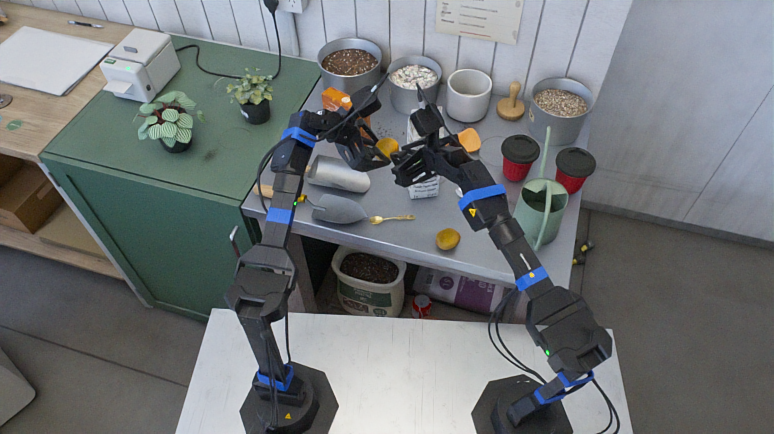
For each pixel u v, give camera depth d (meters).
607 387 1.248
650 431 1.885
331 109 1.431
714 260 2.311
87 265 2.057
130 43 1.568
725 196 2.203
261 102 1.488
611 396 1.236
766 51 1.721
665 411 1.927
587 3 1.324
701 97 1.906
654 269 2.286
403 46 1.572
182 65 1.698
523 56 1.480
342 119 1.037
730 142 2.008
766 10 1.630
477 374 1.269
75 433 1.895
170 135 1.355
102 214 1.634
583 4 1.322
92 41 1.758
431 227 1.307
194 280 1.806
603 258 2.321
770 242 2.314
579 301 0.884
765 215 2.215
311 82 1.642
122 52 1.542
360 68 1.541
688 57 1.812
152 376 2.018
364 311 1.922
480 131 1.507
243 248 1.513
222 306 1.907
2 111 1.572
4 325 2.150
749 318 2.145
